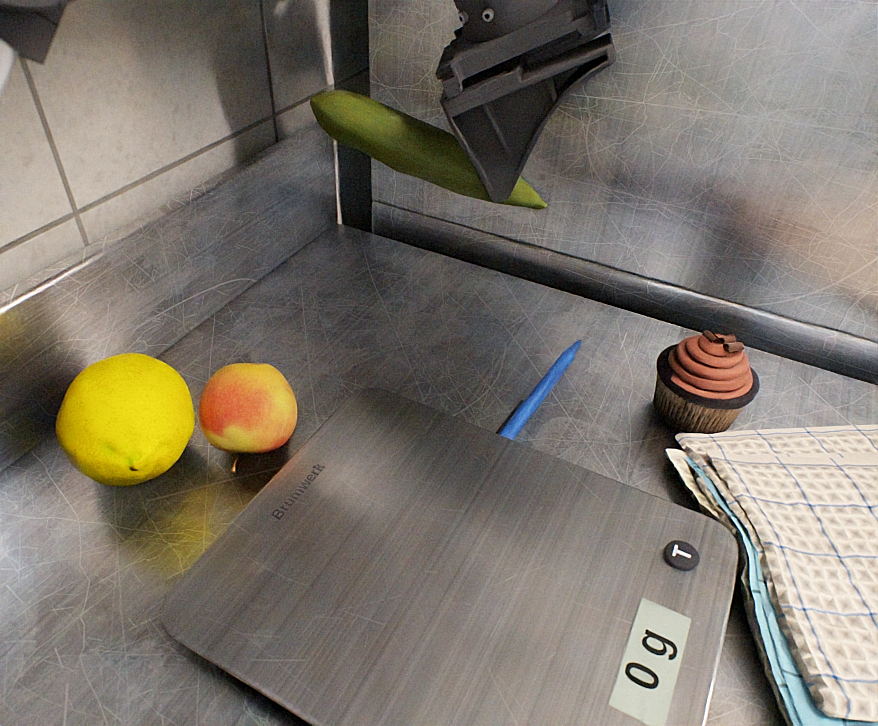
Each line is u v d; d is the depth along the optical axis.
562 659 0.307
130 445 0.354
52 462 0.417
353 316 0.541
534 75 0.373
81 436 0.353
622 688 0.297
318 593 0.329
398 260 0.608
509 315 0.547
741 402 0.421
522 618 0.322
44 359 0.407
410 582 0.335
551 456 0.402
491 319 0.543
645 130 0.488
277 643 0.309
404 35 0.535
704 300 0.543
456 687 0.296
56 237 0.407
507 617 0.322
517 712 0.289
